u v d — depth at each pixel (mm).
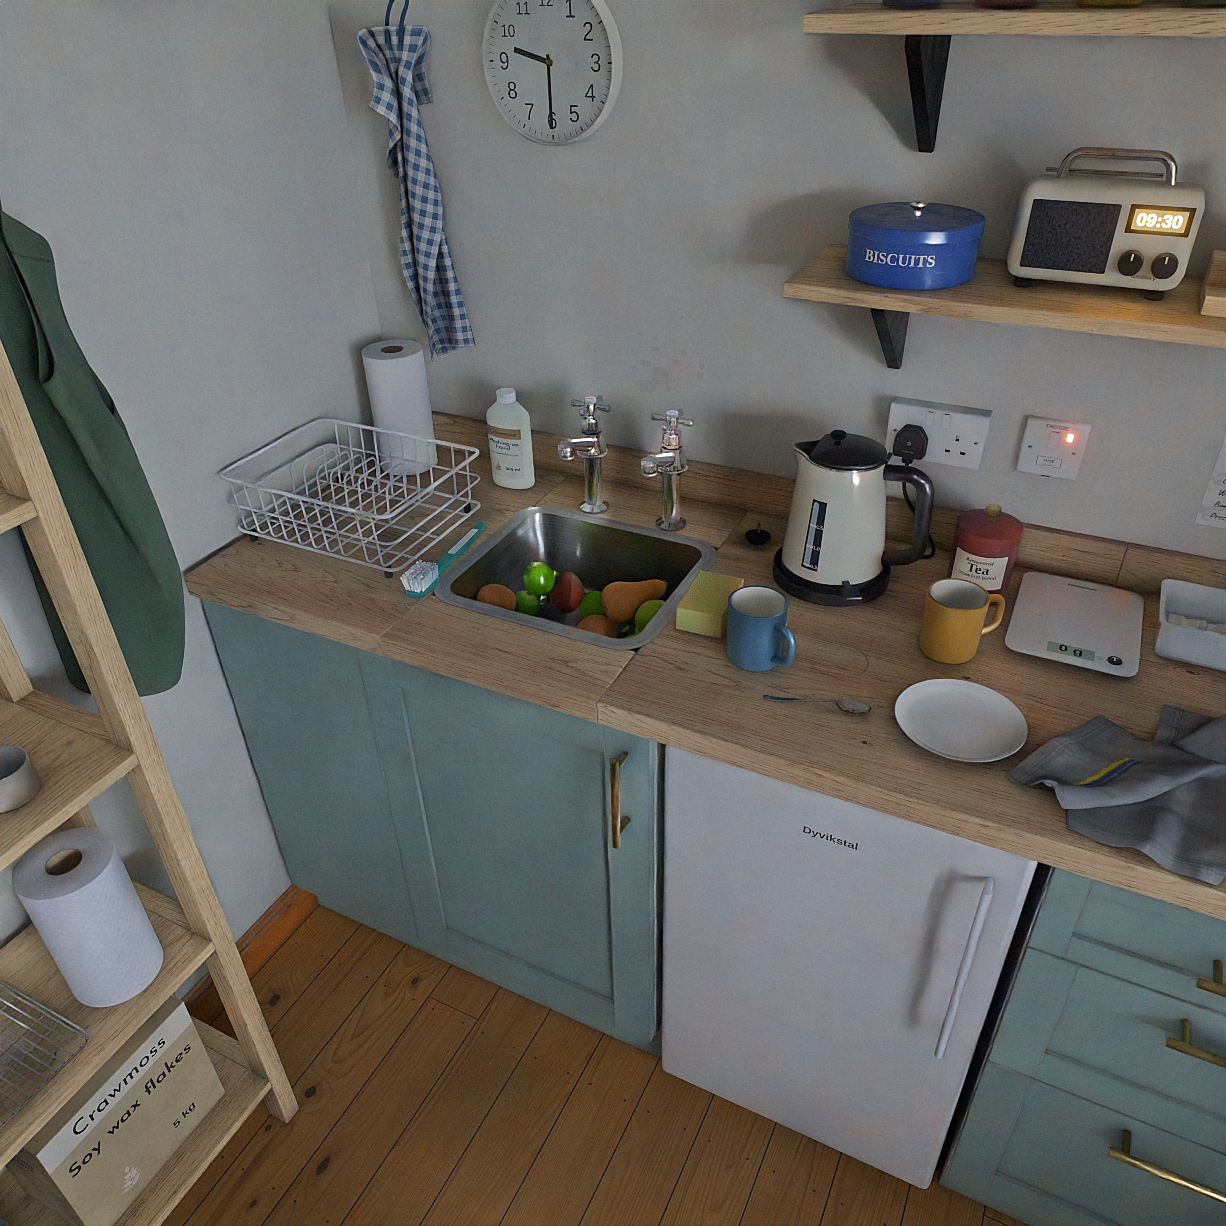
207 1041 1723
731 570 1550
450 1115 1743
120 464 1265
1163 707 1241
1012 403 1432
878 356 1486
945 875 1199
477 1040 1862
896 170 1340
